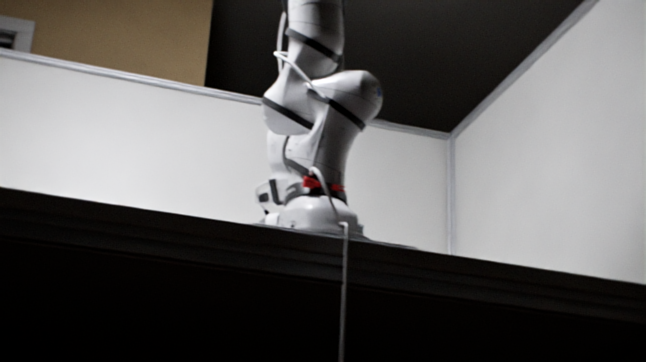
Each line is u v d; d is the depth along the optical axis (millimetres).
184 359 2439
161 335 2205
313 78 1860
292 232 1585
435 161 3271
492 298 1666
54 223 1480
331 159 1780
